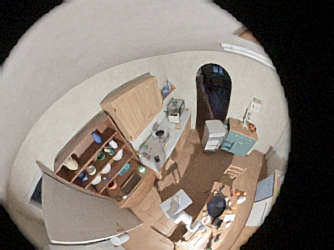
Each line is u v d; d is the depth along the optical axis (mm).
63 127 758
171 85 1893
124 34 161
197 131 2607
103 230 556
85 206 797
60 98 644
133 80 1273
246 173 911
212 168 1632
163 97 1705
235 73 679
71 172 808
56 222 231
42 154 589
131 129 1132
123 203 1149
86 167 1064
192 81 1608
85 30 66
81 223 454
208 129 1541
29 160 439
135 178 1421
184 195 1073
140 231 1195
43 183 467
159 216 1381
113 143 1145
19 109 93
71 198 715
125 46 301
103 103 924
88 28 64
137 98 1057
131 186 1334
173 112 2166
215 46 337
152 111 1344
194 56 1102
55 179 723
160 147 1705
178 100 2198
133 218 1362
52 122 644
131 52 492
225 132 1277
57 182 722
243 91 752
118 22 82
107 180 1167
